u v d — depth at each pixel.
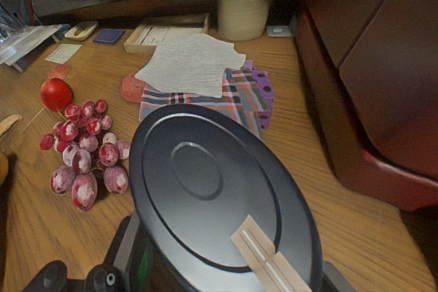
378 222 0.095
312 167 0.122
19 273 0.143
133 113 0.229
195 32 0.314
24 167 0.232
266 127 0.149
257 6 0.214
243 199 0.057
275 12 0.266
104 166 0.173
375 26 0.092
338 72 0.128
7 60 0.562
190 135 0.081
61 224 0.159
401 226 0.092
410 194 0.084
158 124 0.092
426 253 0.084
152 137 0.088
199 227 0.056
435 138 0.065
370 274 0.085
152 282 0.111
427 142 0.067
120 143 0.181
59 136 0.197
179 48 0.259
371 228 0.095
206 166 0.069
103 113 0.252
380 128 0.083
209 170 0.067
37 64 0.554
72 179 0.155
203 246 0.053
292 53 0.202
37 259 0.146
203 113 0.086
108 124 0.216
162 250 0.055
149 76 0.238
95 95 0.295
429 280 0.079
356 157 0.097
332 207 0.105
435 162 0.069
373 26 0.093
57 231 0.156
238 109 0.144
